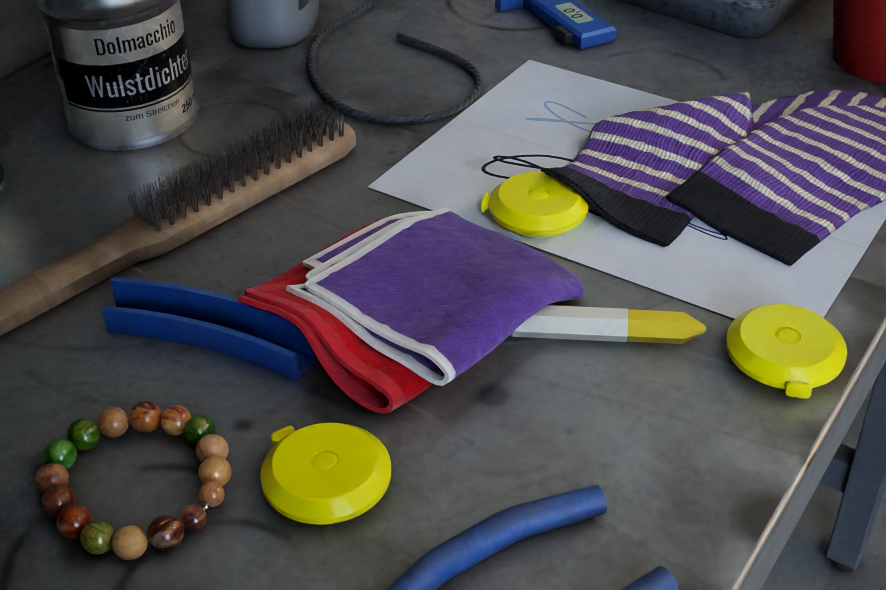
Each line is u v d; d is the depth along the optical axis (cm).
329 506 43.1
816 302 53.4
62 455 45.6
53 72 73.1
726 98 64.3
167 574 42.3
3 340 52.8
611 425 47.7
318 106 68.9
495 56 73.3
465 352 48.2
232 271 56.4
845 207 58.8
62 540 43.6
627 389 49.3
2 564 42.8
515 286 51.0
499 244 54.9
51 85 71.7
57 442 45.8
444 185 61.8
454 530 43.6
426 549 42.9
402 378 48.1
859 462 136.2
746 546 42.6
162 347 52.1
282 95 70.0
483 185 61.7
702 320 52.7
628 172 61.7
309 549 43.0
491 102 68.6
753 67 71.5
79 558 42.9
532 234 57.1
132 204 61.2
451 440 47.2
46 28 62.8
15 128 67.7
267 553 42.9
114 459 46.8
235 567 42.4
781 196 59.3
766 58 72.3
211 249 57.9
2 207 61.3
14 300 52.8
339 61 73.3
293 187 62.1
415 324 49.8
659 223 58.0
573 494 43.2
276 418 48.4
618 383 49.6
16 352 52.1
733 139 62.7
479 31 76.1
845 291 54.1
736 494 44.6
